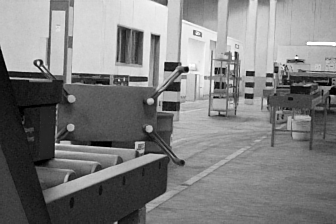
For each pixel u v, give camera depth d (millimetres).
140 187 1128
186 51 23232
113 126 2023
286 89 14281
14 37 15862
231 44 31611
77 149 1259
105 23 15446
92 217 922
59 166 1048
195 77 24865
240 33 34970
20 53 15837
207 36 26390
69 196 841
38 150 1020
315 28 33955
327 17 33779
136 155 1239
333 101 24822
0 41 15963
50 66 11190
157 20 19467
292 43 34286
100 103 2006
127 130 2037
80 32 15416
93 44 15344
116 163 1134
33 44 15740
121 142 6206
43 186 866
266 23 34595
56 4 11123
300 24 34144
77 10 15415
